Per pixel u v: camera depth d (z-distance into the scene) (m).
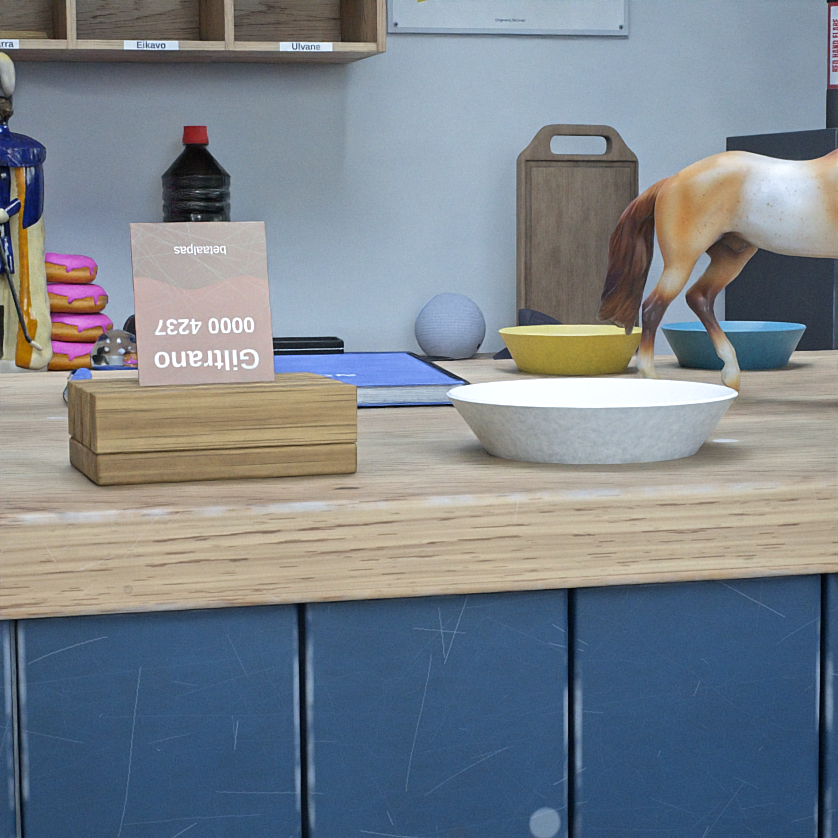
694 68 3.092
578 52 3.046
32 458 0.845
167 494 0.738
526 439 0.814
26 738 0.712
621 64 3.064
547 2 3.018
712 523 0.753
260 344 0.813
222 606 0.713
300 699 0.746
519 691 0.754
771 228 1.034
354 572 0.722
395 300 3.016
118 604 0.702
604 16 3.041
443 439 0.900
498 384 0.896
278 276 2.970
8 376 1.250
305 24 2.935
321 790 0.739
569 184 2.915
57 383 1.198
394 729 0.744
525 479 0.769
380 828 0.746
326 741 0.738
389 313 3.016
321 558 0.718
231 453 0.773
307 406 0.780
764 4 3.109
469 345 2.917
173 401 0.764
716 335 1.089
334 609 0.734
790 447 0.861
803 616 0.779
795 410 1.010
